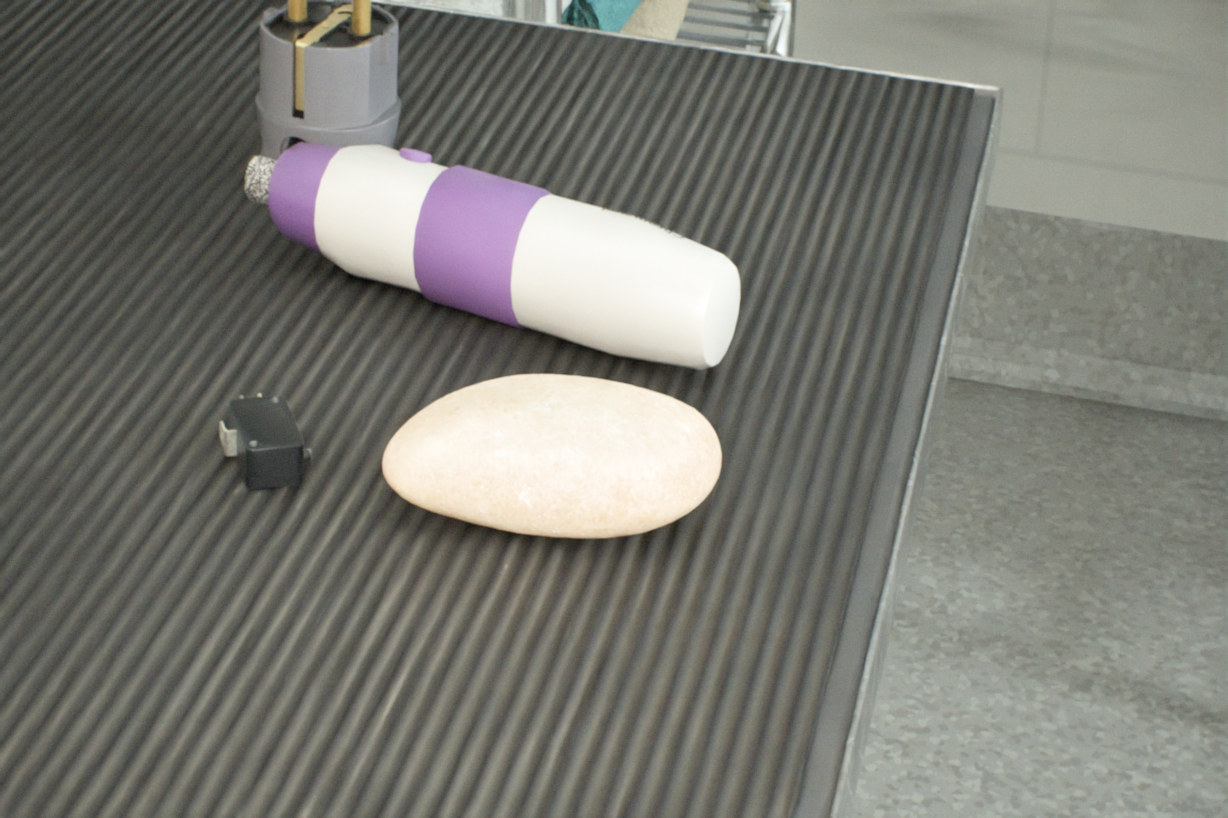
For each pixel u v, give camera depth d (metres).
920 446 0.794
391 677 0.671
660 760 0.648
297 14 0.910
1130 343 2.847
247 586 0.703
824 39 2.813
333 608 0.697
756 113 0.997
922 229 0.918
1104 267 2.826
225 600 0.697
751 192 0.936
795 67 1.039
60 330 0.819
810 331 0.848
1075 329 2.855
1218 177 2.773
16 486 0.739
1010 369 2.876
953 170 0.964
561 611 0.702
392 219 0.836
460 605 0.701
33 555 0.710
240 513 0.734
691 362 0.807
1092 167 2.798
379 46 0.902
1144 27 2.737
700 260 0.804
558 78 1.015
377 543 0.725
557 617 0.699
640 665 0.682
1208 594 2.532
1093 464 2.732
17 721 0.646
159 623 0.686
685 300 0.799
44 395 0.784
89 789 0.625
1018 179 2.819
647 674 0.679
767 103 1.006
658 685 0.675
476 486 0.720
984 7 2.766
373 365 0.811
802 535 0.742
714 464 0.735
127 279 0.851
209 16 1.049
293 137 0.914
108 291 0.843
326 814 0.623
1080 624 2.474
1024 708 2.353
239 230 0.886
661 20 1.725
